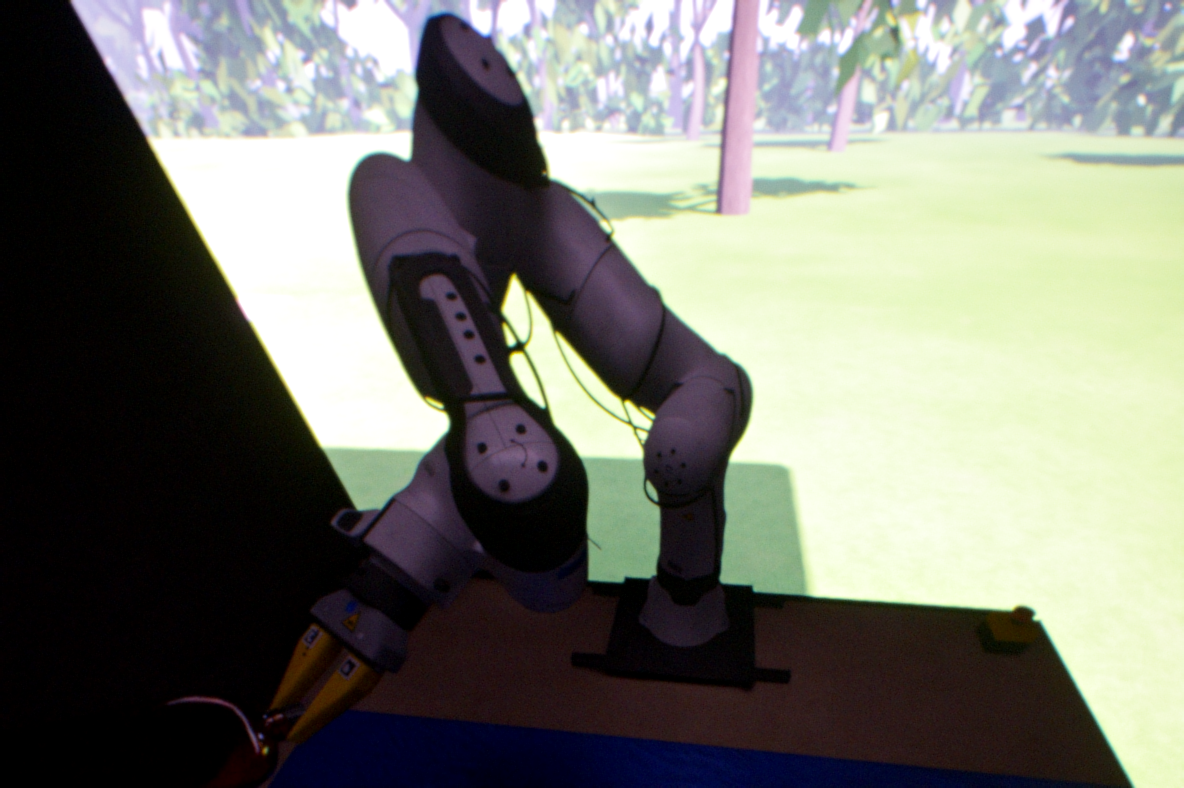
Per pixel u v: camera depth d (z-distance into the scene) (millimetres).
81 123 1025
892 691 796
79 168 1028
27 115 945
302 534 1709
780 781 695
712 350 543
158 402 1218
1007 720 756
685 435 496
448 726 764
